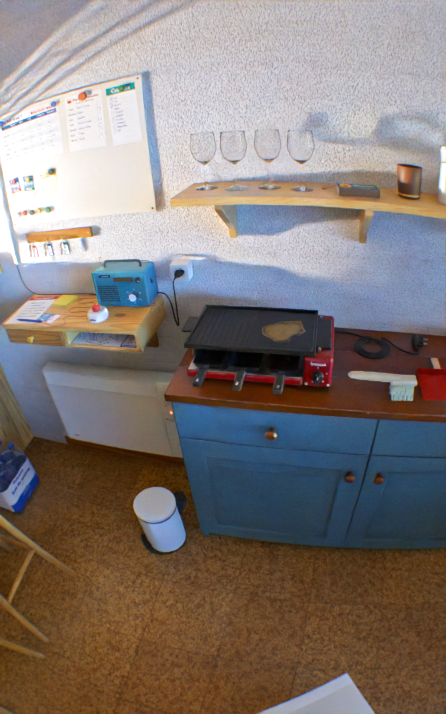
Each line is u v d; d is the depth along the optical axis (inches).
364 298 51.01
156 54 37.48
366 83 35.04
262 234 49.30
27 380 76.33
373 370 46.08
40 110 43.45
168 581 58.29
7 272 61.49
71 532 66.32
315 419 43.37
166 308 58.87
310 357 41.85
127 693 40.78
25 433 84.47
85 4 33.14
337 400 42.46
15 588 44.41
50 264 58.71
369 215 38.05
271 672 43.76
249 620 51.72
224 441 48.52
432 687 35.78
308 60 34.99
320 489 50.27
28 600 53.38
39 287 61.82
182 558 61.99
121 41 36.69
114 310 54.58
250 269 52.48
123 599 55.27
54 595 54.91
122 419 69.92
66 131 45.06
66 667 43.51
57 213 52.83
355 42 32.14
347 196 37.55
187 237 51.71
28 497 71.23
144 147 45.05
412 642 43.71
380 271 48.31
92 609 53.32
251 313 49.36
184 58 37.43
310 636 48.23
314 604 52.88
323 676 42.04
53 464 80.56
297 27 32.57
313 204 37.37
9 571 57.91
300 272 51.12
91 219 52.83
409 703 34.59
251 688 41.70
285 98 38.52
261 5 31.48
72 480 76.89
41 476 77.70
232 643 48.50
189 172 46.41
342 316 53.30
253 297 54.77
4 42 36.81
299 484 50.48
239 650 47.40
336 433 43.91
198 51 36.62
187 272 52.87
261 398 43.76
